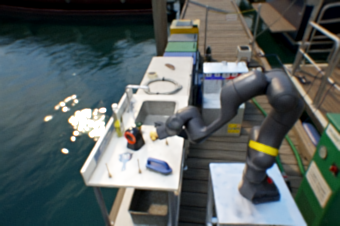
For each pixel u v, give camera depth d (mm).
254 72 900
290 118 948
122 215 1734
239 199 1277
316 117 3098
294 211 1216
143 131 1594
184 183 2289
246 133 2862
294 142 2701
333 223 1624
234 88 923
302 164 2435
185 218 1998
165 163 1241
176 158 1374
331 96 3456
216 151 2628
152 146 1467
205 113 2651
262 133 1041
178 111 1066
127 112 1790
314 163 1689
